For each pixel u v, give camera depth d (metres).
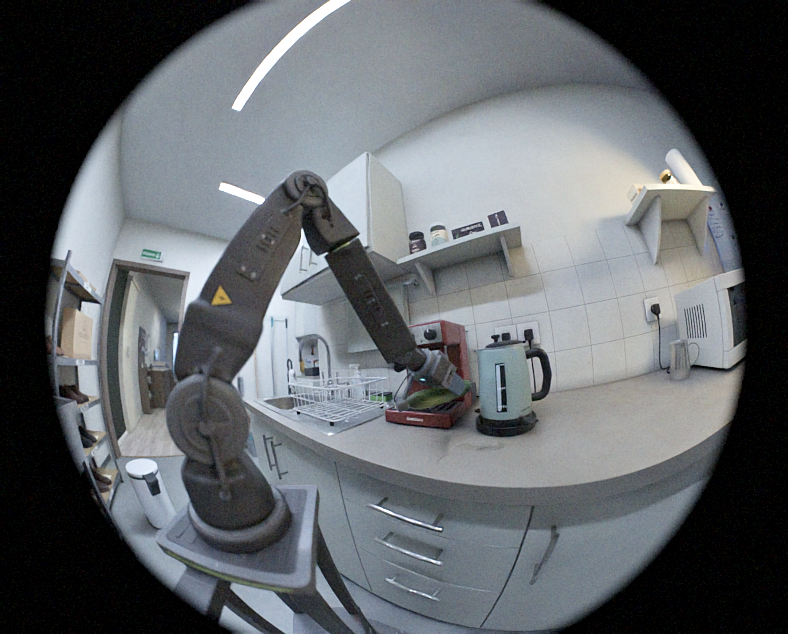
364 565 0.345
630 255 0.409
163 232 1.207
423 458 0.334
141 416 1.456
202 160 0.820
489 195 0.777
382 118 0.984
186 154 0.667
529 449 0.279
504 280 0.728
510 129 0.689
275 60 0.331
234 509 0.095
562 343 0.581
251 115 0.678
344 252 0.298
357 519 0.375
